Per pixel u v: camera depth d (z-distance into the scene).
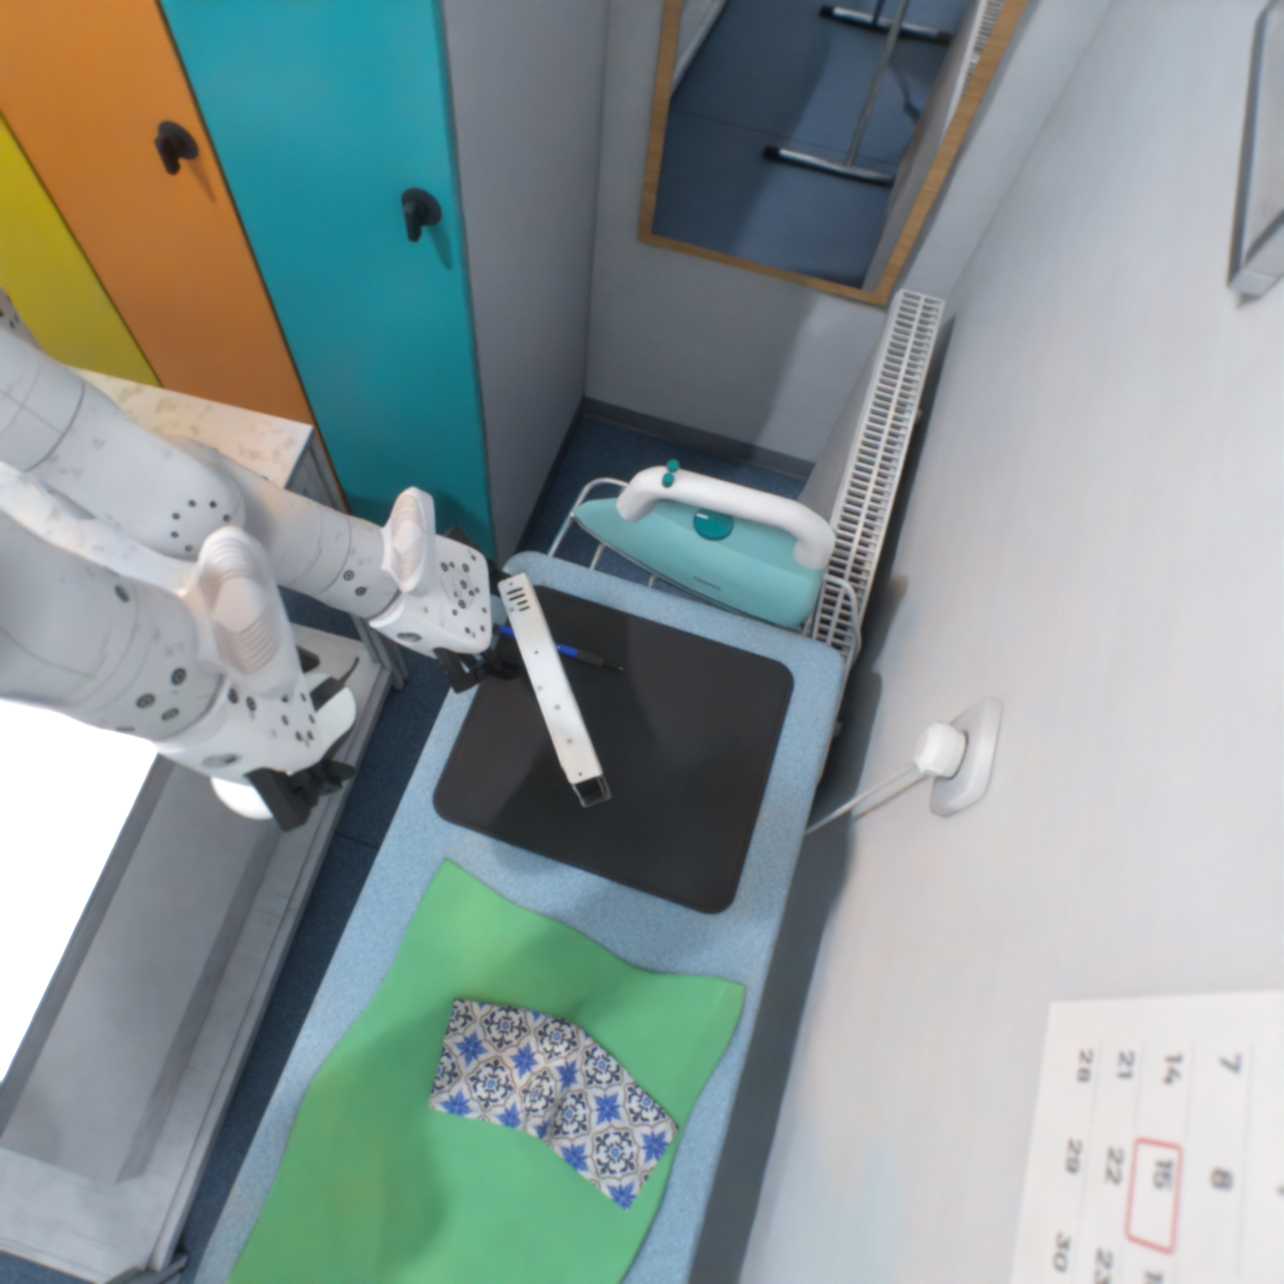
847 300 1.616
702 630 0.976
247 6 0.870
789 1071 0.901
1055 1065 0.432
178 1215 1.395
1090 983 0.440
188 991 1.416
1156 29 0.872
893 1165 0.590
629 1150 0.781
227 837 1.509
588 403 2.115
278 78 0.932
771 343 1.766
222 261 1.226
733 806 0.901
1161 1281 0.322
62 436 0.544
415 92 0.892
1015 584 0.733
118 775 0.934
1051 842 0.527
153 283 1.326
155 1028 1.394
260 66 0.926
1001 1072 0.495
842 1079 0.741
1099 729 0.516
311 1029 0.819
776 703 0.943
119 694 0.408
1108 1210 0.361
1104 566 0.582
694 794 0.905
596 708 0.939
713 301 1.721
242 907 1.524
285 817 0.525
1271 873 0.347
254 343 1.375
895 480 1.229
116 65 0.988
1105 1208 0.363
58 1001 0.887
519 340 1.417
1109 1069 0.391
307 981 1.658
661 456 2.109
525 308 1.390
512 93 1.049
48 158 1.161
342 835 1.762
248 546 0.453
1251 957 0.342
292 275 1.203
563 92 1.225
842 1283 0.607
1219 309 0.546
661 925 0.858
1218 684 0.420
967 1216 0.480
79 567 0.380
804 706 0.944
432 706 1.866
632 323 1.844
